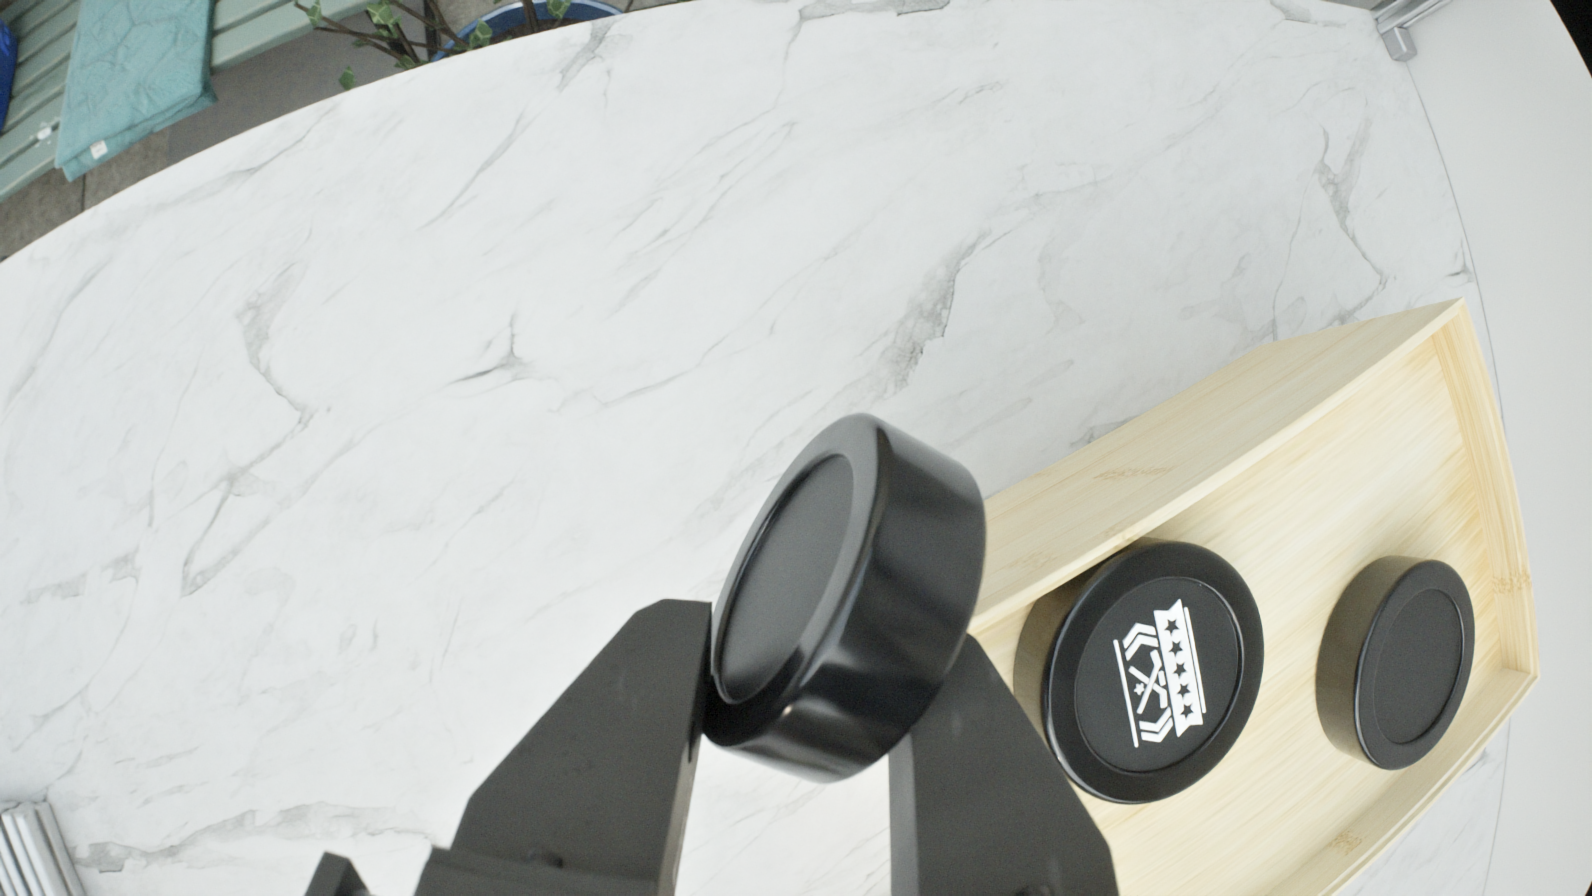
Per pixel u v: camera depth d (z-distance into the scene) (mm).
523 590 349
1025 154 359
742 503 353
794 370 354
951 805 130
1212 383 338
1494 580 238
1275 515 234
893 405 356
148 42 701
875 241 355
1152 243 362
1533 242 310
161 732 340
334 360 345
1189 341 363
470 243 347
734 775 353
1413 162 372
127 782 338
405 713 346
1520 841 347
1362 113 370
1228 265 364
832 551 158
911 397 356
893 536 143
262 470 343
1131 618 207
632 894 107
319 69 1148
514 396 349
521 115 348
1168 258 362
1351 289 368
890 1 356
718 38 352
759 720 147
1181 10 364
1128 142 361
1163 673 207
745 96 353
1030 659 216
